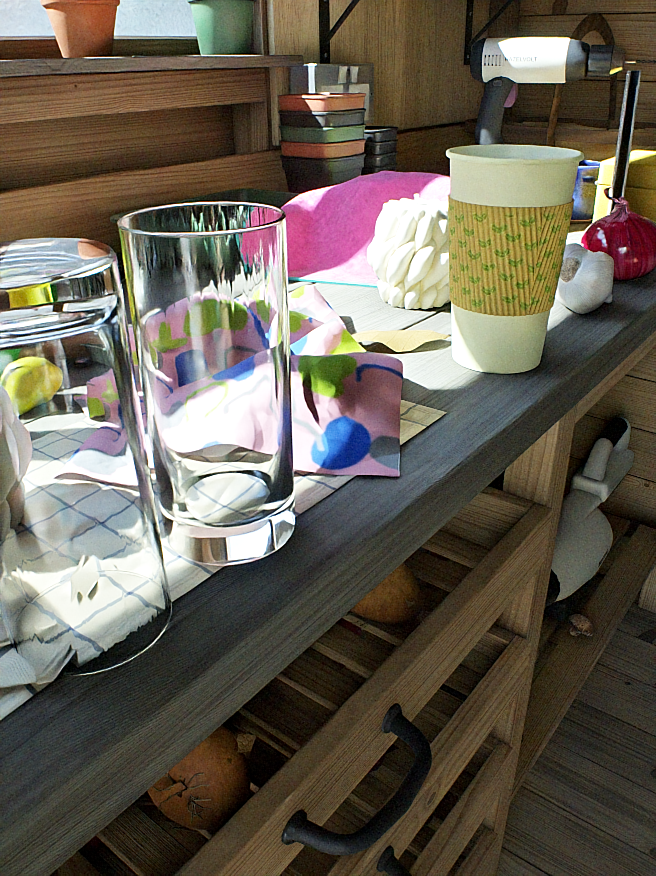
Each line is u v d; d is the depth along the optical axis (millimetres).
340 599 333
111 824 432
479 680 742
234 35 875
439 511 394
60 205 789
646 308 647
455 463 401
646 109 1348
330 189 776
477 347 509
